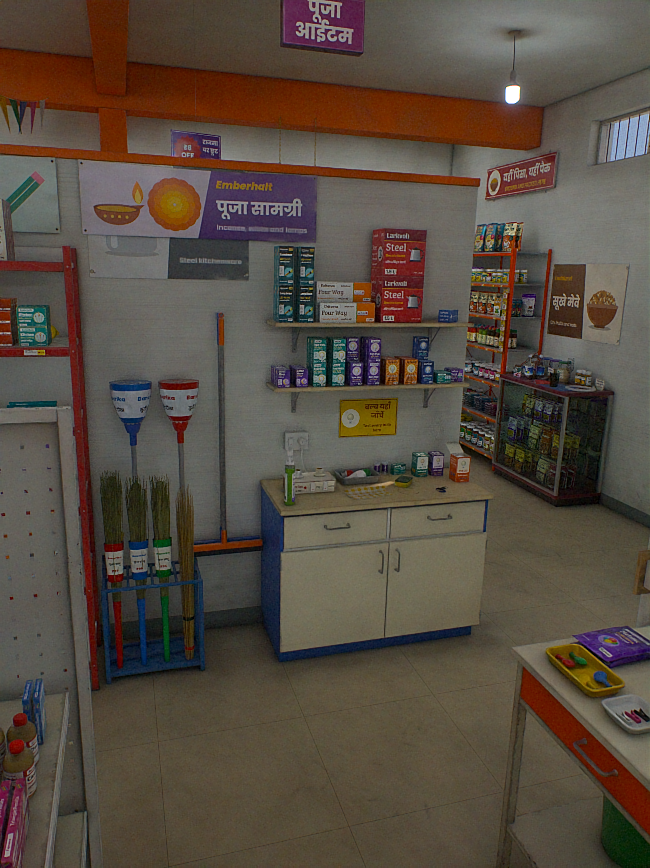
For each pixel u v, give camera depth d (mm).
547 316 6191
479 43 4456
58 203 2838
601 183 5421
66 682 1601
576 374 5656
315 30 2121
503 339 6187
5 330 2570
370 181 3197
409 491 3276
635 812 1492
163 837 2226
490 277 6428
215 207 3008
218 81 5262
